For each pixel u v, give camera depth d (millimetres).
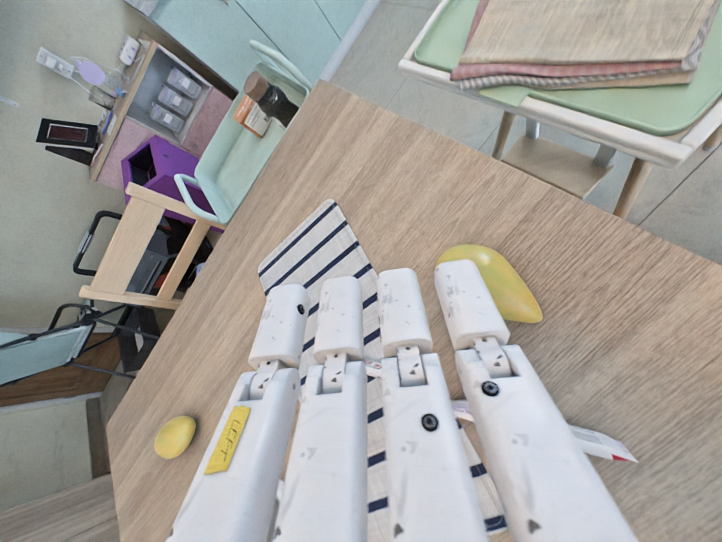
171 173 1188
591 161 598
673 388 224
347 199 458
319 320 80
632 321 245
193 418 582
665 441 221
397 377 61
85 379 2529
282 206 548
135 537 622
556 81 301
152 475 629
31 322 1942
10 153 1387
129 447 714
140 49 1302
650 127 253
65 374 2371
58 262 1818
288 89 769
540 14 321
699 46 246
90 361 2450
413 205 388
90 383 2592
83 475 2271
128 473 693
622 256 257
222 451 54
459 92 387
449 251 292
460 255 279
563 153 630
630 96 274
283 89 783
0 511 1865
